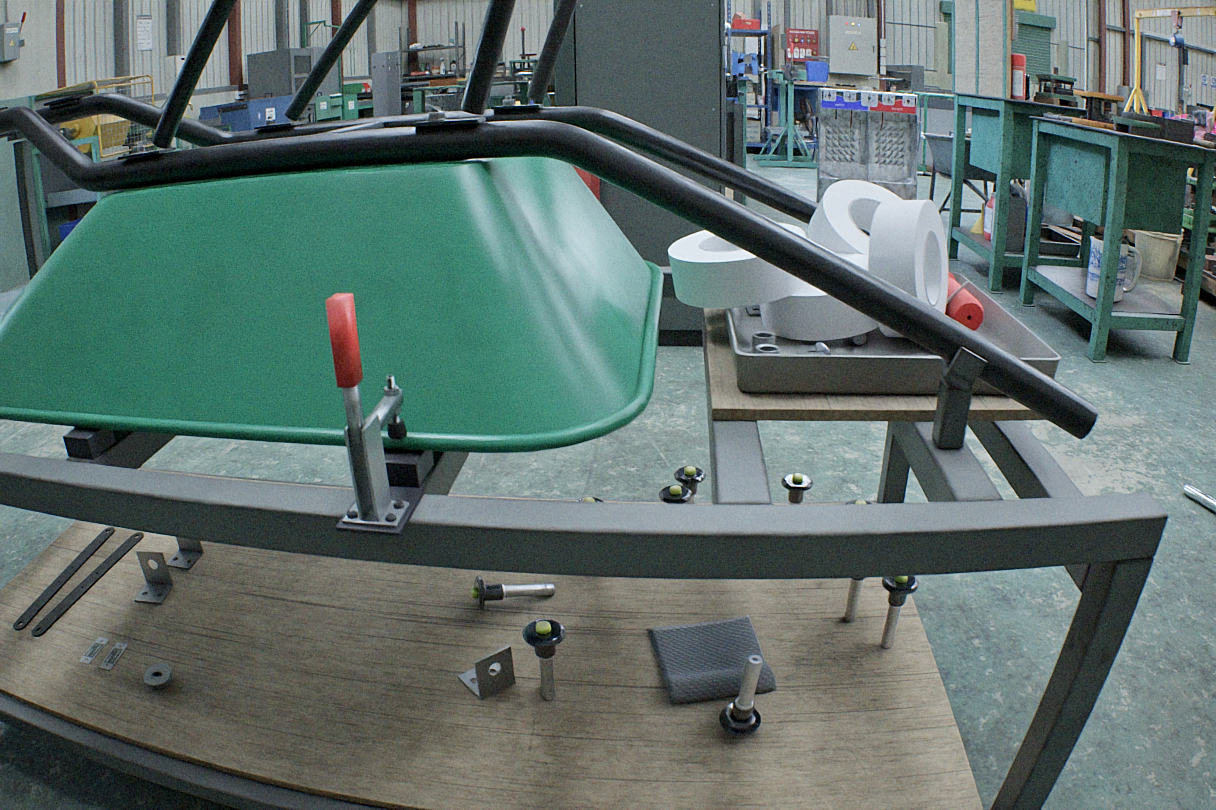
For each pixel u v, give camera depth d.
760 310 0.882
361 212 0.630
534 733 0.826
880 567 0.520
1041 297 3.155
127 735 0.748
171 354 0.628
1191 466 1.659
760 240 0.612
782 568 0.526
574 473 1.808
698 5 2.213
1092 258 2.500
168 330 0.632
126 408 0.625
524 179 0.730
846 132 3.607
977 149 3.430
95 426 0.615
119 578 1.054
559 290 0.652
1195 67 10.013
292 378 0.614
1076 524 0.497
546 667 0.857
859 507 0.542
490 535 0.536
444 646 0.970
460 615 1.033
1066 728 0.570
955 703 1.050
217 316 0.629
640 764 0.779
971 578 1.351
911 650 0.926
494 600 1.046
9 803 0.755
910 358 0.678
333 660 0.931
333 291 0.622
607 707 0.867
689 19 2.231
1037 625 1.195
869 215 0.982
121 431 0.668
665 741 0.811
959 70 3.430
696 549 0.526
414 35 11.132
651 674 0.921
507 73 11.007
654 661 0.944
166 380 0.625
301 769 0.746
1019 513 0.516
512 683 0.903
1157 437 1.832
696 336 2.593
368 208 0.630
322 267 0.626
